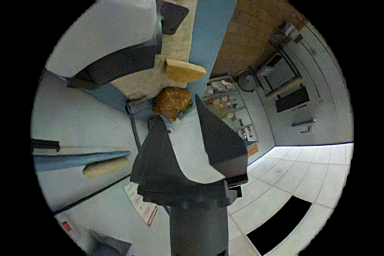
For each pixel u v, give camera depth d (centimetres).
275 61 99.1
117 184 42.6
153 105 37.3
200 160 188.9
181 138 191.5
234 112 170.9
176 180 5.4
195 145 191.7
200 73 25.5
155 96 34.5
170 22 8.2
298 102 87.7
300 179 87.8
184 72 22.9
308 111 79.7
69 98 16.1
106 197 28.1
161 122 11.8
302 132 99.7
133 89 24.3
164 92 29.6
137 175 6.8
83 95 27.8
